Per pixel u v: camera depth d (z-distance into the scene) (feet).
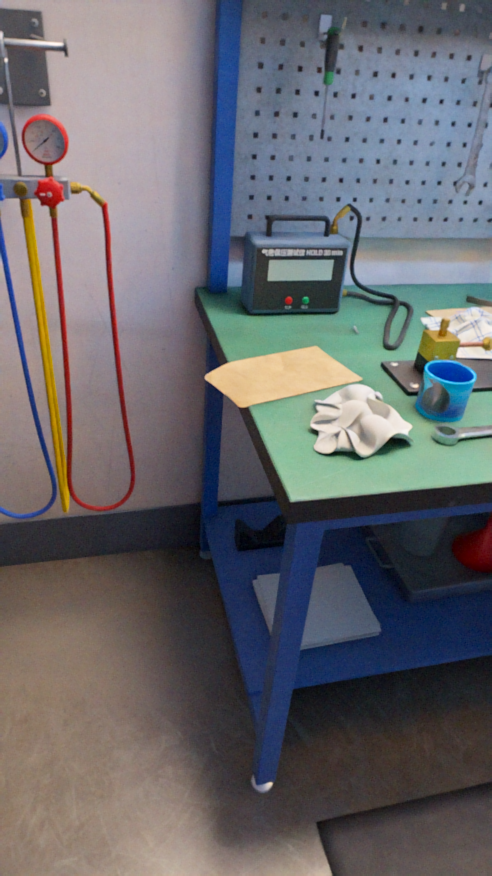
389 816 3.824
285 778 3.995
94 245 4.000
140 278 4.198
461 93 3.859
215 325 3.740
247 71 3.515
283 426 2.797
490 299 4.512
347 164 3.952
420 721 4.405
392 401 3.072
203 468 5.084
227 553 4.968
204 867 3.532
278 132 3.744
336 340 3.673
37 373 4.429
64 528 5.293
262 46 3.460
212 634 4.926
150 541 5.617
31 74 3.366
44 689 4.413
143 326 4.407
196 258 4.207
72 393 4.587
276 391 3.065
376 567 4.950
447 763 4.155
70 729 4.174
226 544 5.056
